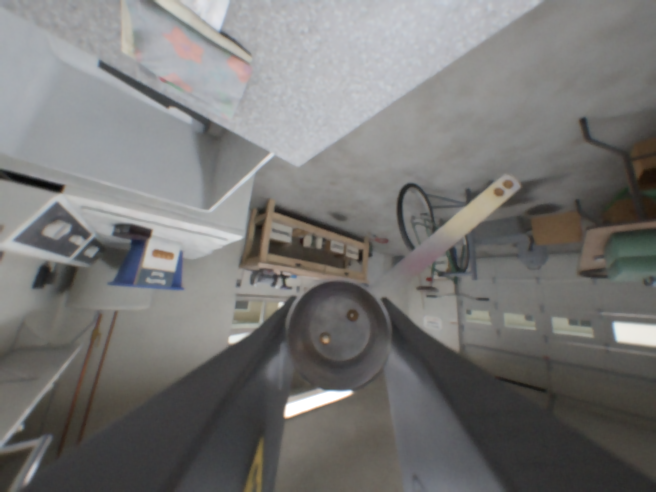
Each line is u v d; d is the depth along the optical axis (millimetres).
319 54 200
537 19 825
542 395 3711
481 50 946
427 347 53
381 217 3001
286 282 3115
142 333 2186
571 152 1493
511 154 1568
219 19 176
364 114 262
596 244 1156
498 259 4568
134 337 2142
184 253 1618
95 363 1944
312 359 76
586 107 1159
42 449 481
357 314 83
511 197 2167
